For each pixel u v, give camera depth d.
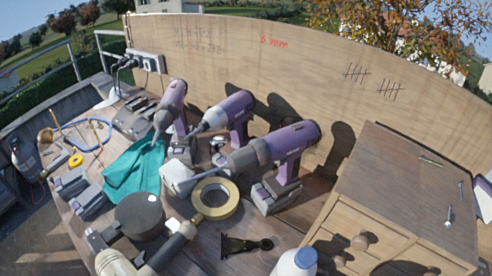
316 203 0.566
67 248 1.094
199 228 0.507
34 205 1.311
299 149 0.425
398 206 0.249
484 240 0.304
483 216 0.236
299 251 0.276
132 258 0.427
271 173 0.653
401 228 0.223
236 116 0.503
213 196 0.585
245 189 0.606
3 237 0.973
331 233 0.326
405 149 0.344
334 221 0.302
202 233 0.497
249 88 0.637
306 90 0.521
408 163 0.314
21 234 1.057
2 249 0.883
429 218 0.225
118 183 0.587
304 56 0.473
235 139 0.601
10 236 1.003
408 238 0.220
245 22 0.516
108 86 1.945
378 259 0.277
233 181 0.627
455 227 0.202
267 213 0.520
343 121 0.498
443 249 0.182
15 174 1.313
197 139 0.770
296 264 0.276
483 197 0.237
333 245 0.334
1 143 1.298
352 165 0.314
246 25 0.519
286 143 0.401
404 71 0.339
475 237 0.177
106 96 1.908
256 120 0.692
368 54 0.374
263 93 0.614
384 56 0.353
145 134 0.731
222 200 0.575
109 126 0.829
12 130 1.385
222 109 0.480
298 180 0.535
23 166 1.278
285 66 0.521
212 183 0.588
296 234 0.495
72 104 1.974
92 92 2.147
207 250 0.462
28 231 1.100
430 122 0.345
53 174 0.602
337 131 0.525
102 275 0.322
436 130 0.341
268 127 0.675
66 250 1.080
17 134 1.278
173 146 0.652
